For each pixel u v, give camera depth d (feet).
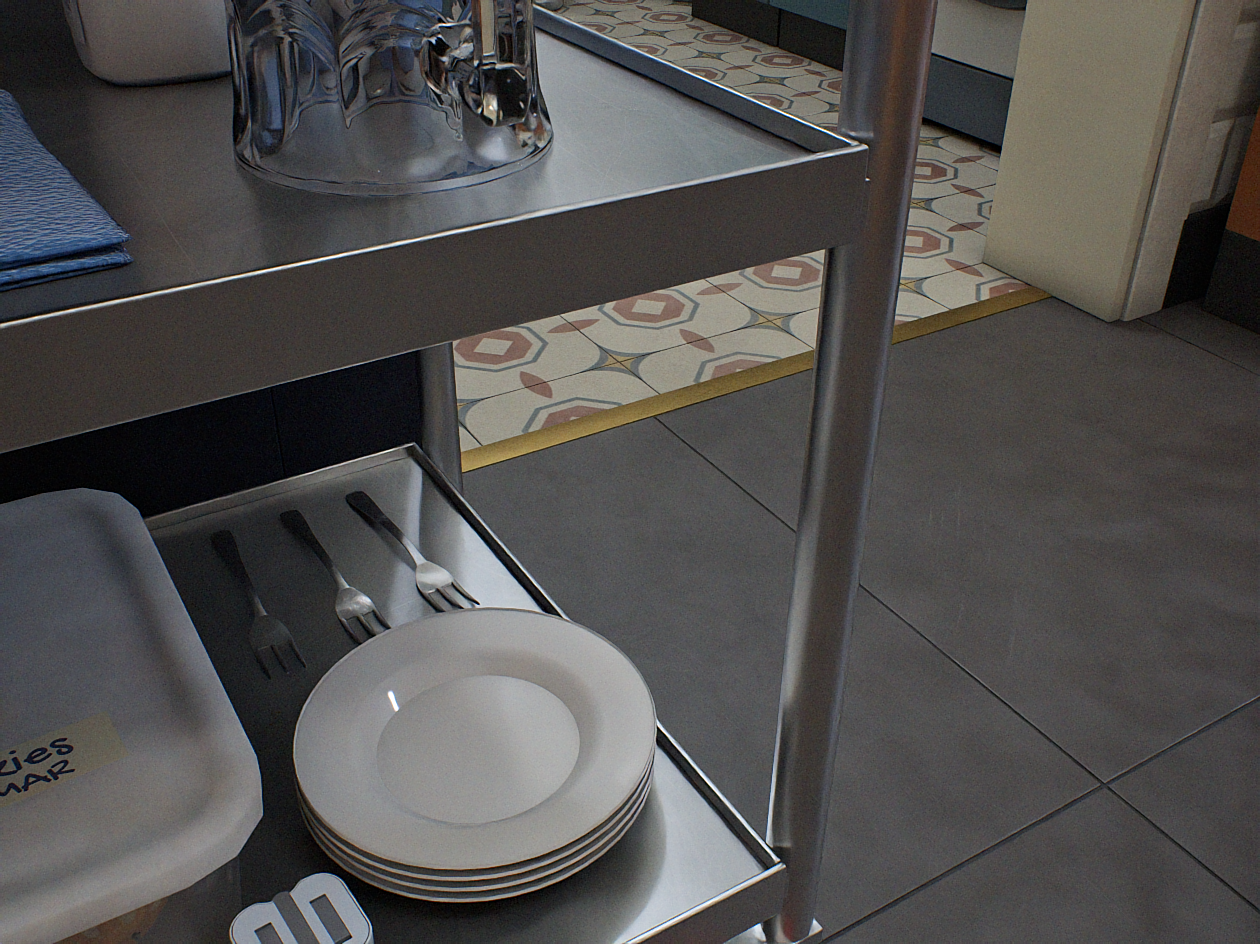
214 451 2.781
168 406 0.940
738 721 2.883
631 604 3.241
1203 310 4.783
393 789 1.772
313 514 2.484
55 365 0.881
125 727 1.626
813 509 1.450
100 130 1.289
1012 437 3.972
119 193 1.135
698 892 1.722
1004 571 3.376
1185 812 2.664
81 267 0.977
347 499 2.518
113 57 1.392
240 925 1.553
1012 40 6.010
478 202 1.124
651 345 4.493
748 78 7.467
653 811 1.844
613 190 1.153
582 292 1.091
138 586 1.865
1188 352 4.484
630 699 1.871
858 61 1.180
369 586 2.290
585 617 3.195
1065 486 3.734
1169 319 4.713
